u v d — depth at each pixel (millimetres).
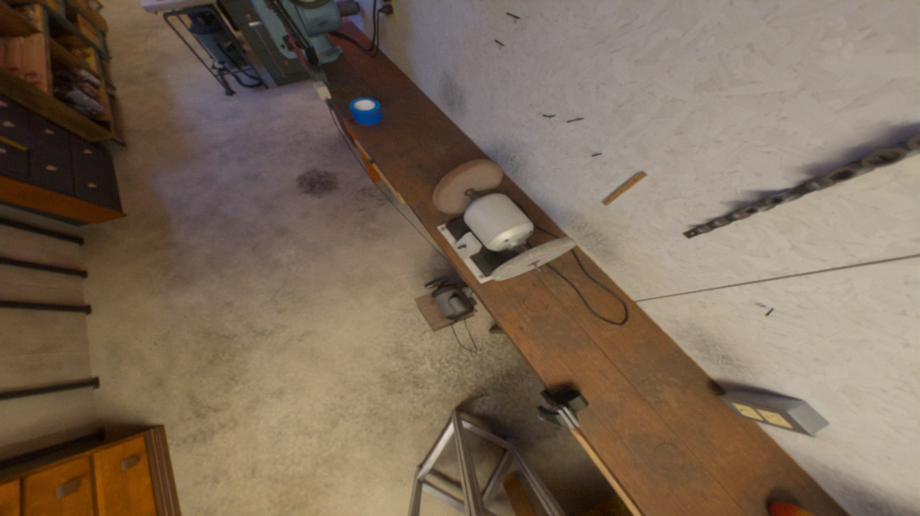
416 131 864
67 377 1358
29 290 1425
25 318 1346
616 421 518
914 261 259
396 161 806
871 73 224
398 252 1804
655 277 534
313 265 1753
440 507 1231
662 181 419
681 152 375
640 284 579
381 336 1562
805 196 296
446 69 753
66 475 977
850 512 458
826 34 232
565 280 642
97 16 2904
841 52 231
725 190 356
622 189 482
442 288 990
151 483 1187
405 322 1599
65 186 1613
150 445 1259
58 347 1395
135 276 1703
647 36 336
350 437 1344
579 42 409
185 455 1303
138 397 1408
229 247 1802
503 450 1329
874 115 234
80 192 1680
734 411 497
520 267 497
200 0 1830
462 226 672
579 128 493
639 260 545
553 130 548
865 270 289
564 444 1344
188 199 1971
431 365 1497
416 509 978
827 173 258
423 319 1609
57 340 1408
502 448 1333
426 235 1865
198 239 1826
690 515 458
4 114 1498
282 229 1870
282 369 1477
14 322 1302
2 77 1565
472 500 632
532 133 604
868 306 302
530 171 686
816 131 265
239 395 1419
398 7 787
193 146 2206
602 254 629
